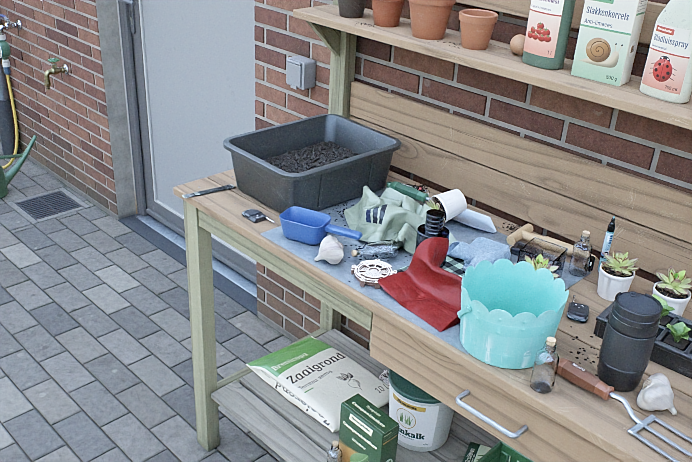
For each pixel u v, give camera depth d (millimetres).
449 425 2032
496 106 1850
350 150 2038
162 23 3086
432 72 1962
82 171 3763
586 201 1703
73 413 2419
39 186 3907
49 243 3384
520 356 1300
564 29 1515
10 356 2656
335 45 2070
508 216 1925
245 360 2705
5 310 2903
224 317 2941
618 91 1440
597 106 1656
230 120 2944
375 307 1478
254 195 1860
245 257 3147
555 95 1723
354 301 1520
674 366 1331
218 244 3269
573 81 1486
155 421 2403
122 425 2379
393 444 1840
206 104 3032
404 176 2149
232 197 1879
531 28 1551
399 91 2070
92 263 3248
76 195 3837
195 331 2110
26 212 3643
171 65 3133
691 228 1546
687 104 1387
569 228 1757
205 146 3133
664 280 1457
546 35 1527
